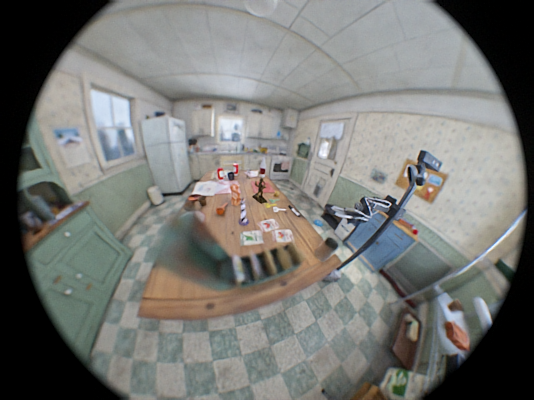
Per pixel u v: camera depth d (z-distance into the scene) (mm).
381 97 652
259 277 305
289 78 1080
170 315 107
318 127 1999
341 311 499
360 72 506
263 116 2425
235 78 1121
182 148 1672
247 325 422
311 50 456
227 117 2330
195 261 168
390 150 812
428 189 425
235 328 384
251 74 1033
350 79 693
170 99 1297
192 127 1891
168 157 1337
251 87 1468
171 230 110
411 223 609
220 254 268
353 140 1326
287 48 487
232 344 270
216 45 383
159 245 85
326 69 688
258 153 2724
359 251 609
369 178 1184
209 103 1903
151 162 1197
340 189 1733
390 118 673
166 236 99
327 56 475
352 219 467
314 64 661
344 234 1307
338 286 737
